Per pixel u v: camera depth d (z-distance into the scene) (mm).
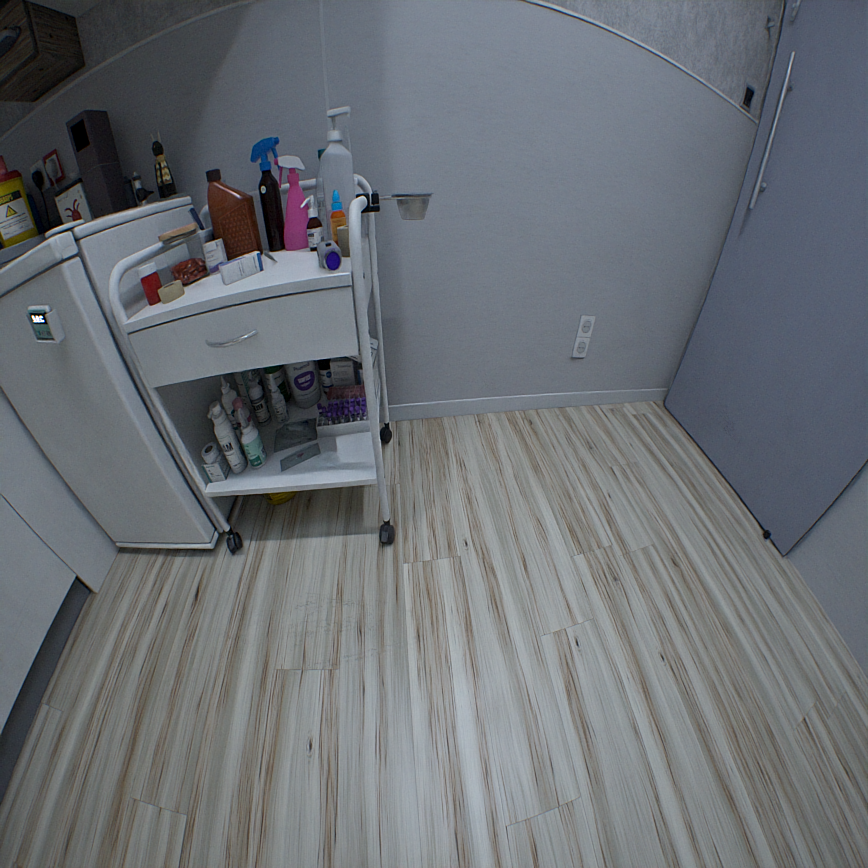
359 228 443
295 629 689
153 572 738
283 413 862
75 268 327
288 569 804
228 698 552
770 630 575
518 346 1158
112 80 429
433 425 1262
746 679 511
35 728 350
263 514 933
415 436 1214
